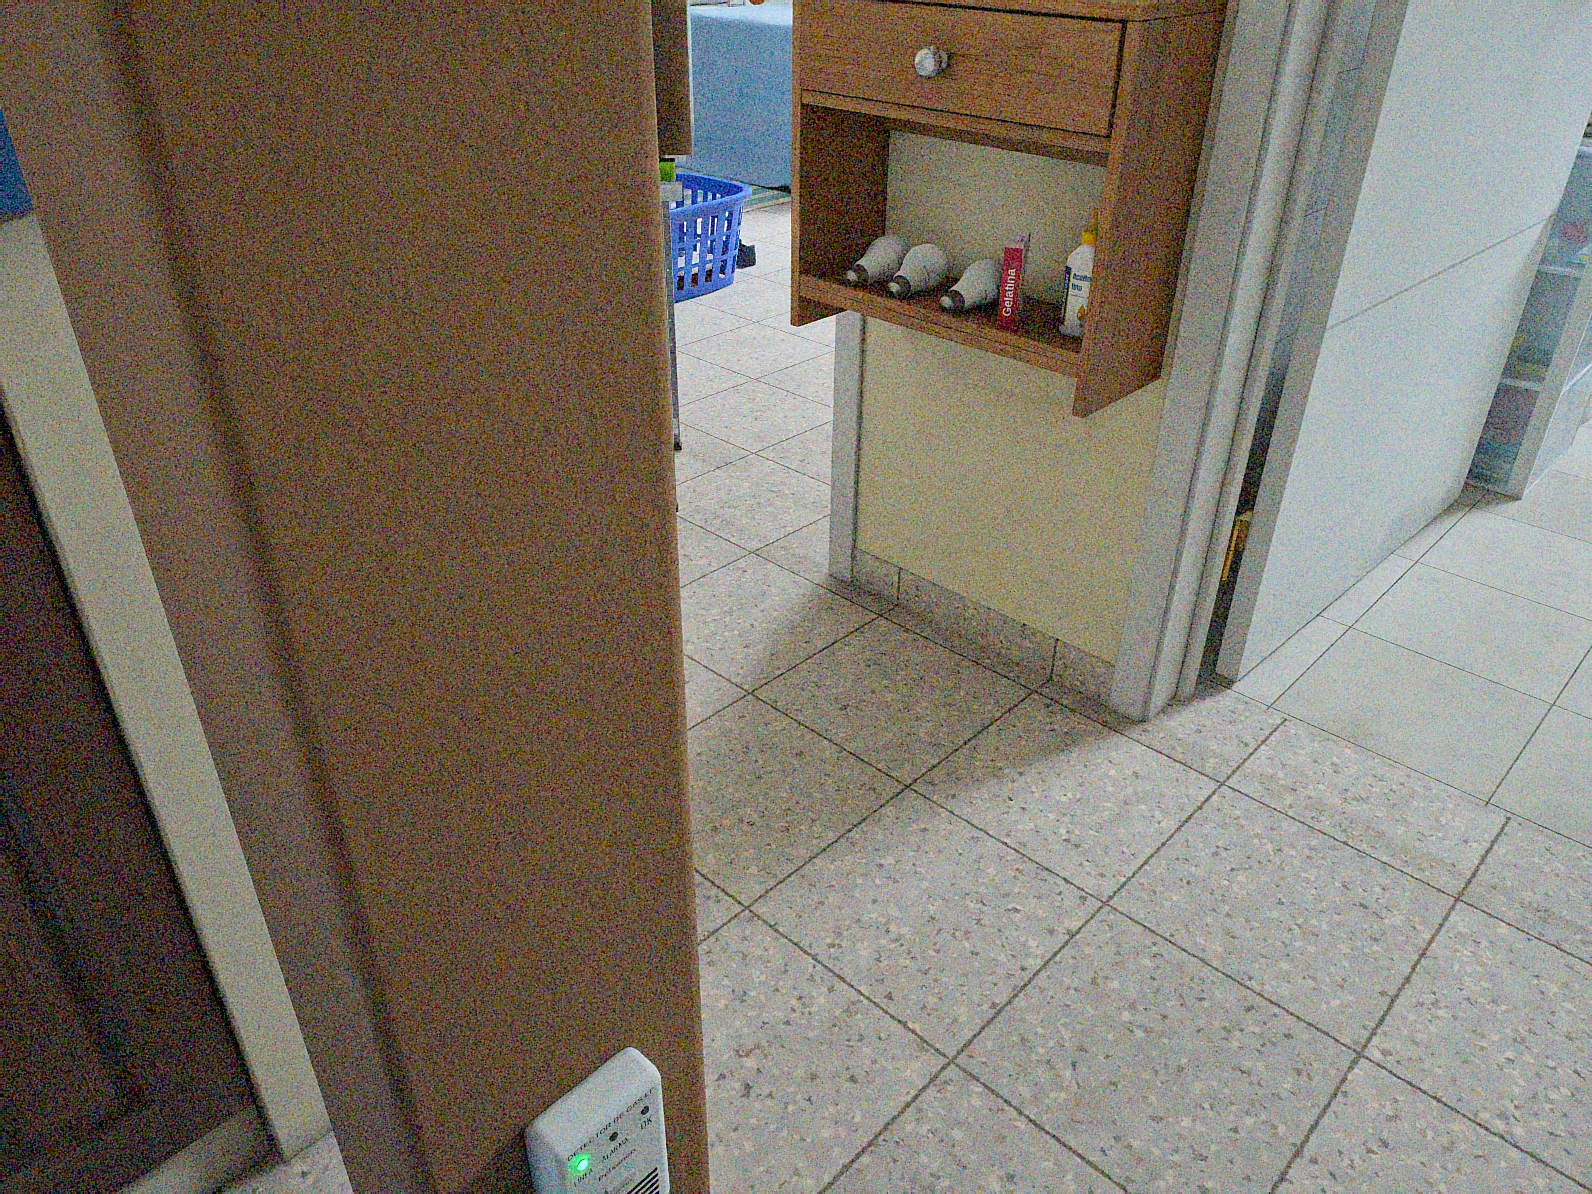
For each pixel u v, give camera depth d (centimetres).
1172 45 119.2
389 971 52.8
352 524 43.0
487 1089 61.1
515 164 42.4
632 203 46.9
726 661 180.2
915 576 189.2
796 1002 125.7
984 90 127.4
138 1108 95.8
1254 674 178.8
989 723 167.7
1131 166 122.1
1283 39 121.9
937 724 167.4
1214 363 140.1
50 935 85.2
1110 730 166.6
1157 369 144.7
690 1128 78.7
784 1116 114.2
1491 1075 118.9
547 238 44.6
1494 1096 116.9
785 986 127.5
